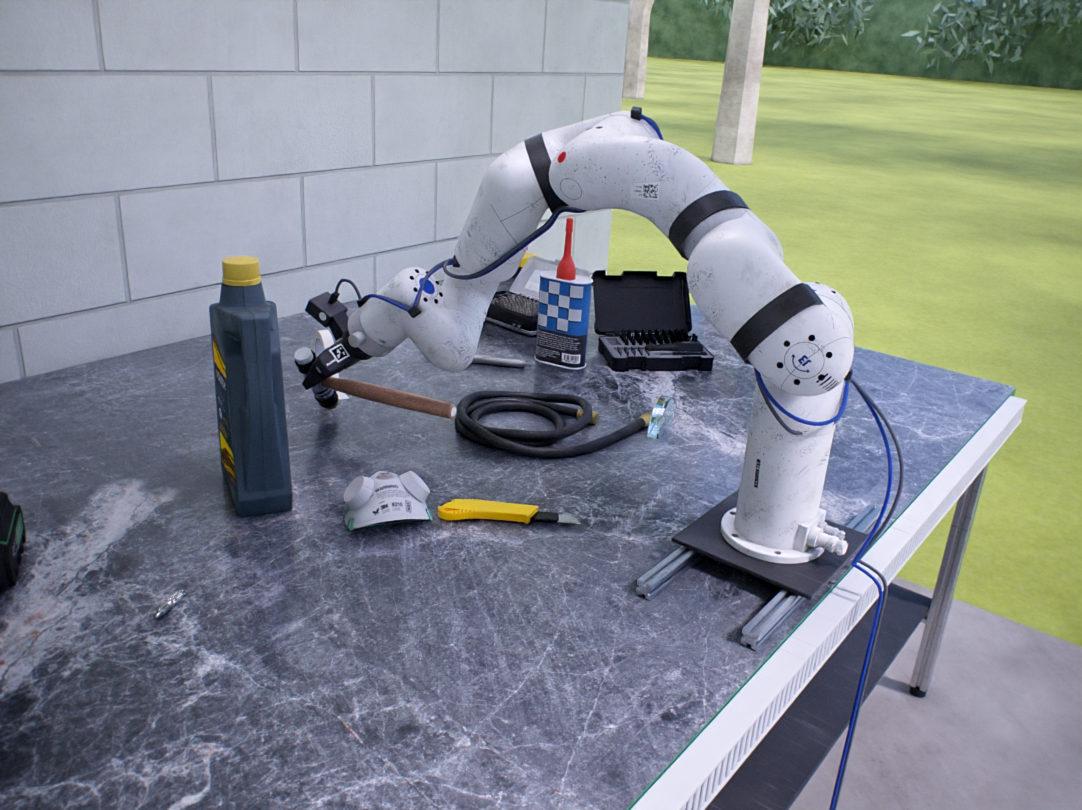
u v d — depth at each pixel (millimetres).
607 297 1839
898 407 1610
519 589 1017
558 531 1139
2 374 1514
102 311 1624
